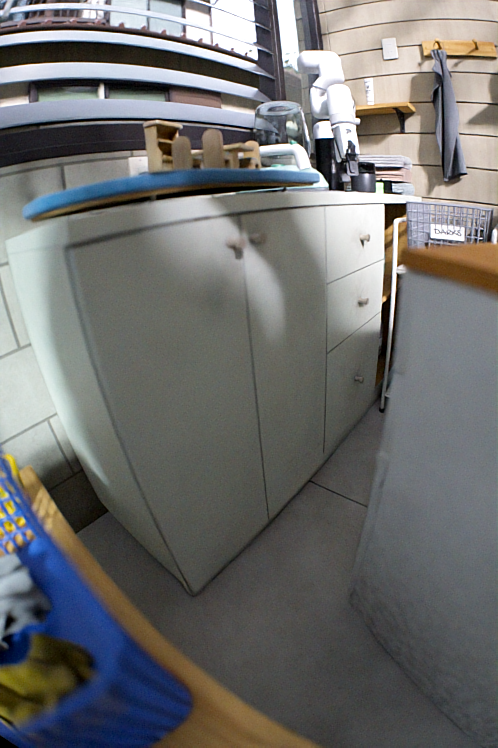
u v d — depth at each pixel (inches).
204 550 25.50
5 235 22.45
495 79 33.27
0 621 8.42
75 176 25.88
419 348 13.23
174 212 16.27
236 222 20.12
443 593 14.05
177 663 10.02
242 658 21.80
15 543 14.11
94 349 14.97
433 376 12.85
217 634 24.03
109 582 13.55
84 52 88.82
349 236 32.45
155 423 18.87
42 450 29.58
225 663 21.34
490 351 10.05
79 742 3.10
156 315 17.30
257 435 27.59
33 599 11.46
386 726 14.05
